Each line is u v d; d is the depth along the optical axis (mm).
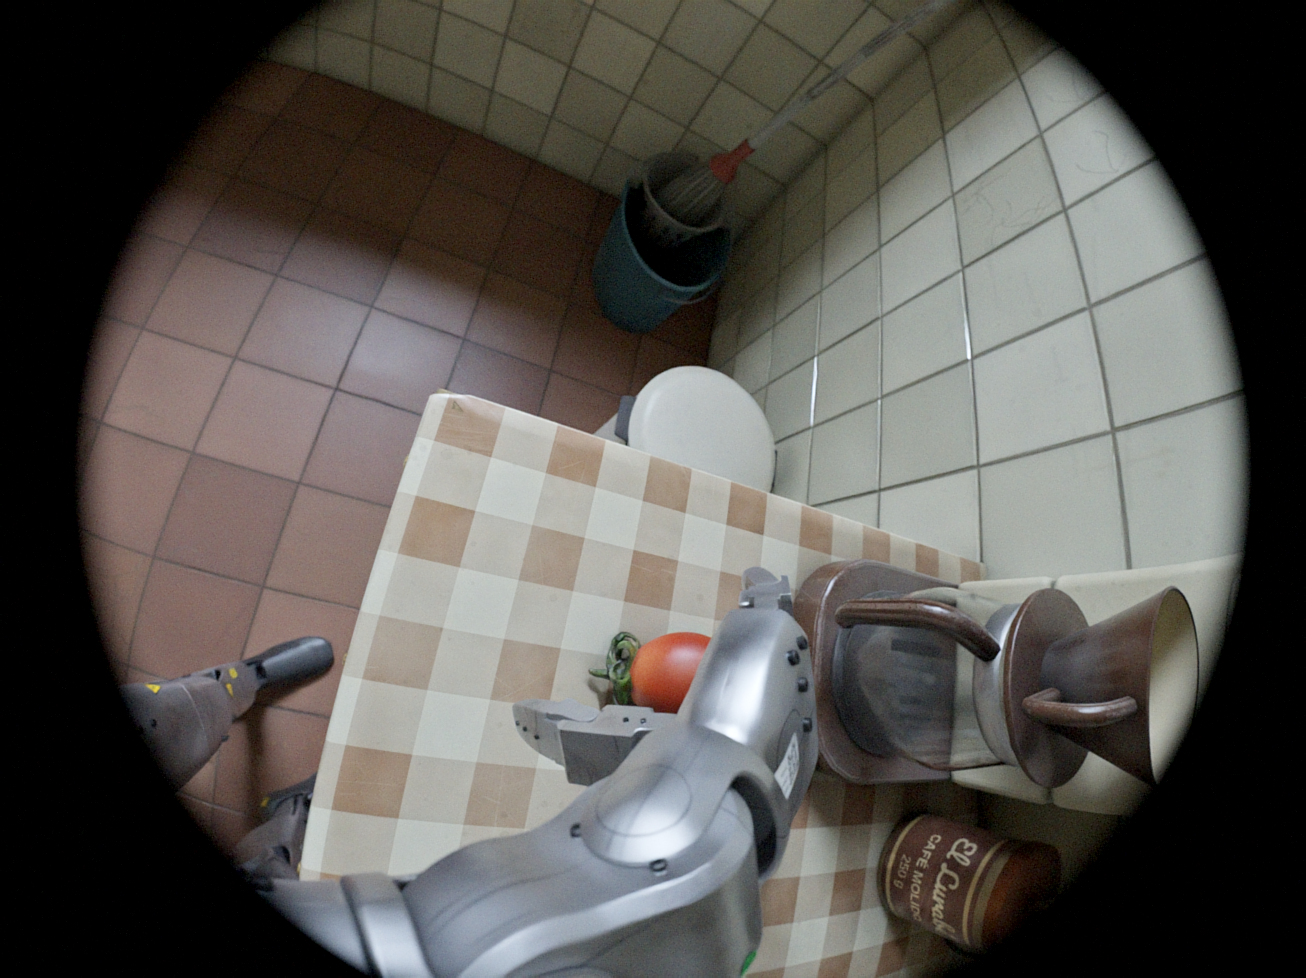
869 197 920
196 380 850
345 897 88
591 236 1316
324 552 894
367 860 241
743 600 263
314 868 228
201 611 780
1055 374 515
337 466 936
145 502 771
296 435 914
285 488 887
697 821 124
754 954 118
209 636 777
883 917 372
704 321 1418
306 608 859
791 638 210
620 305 1203
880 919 370
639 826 121
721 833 123
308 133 1038
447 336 1088
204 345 867
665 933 104
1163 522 383
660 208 1071
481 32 972
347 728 254
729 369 1247
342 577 898
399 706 268
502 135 1229
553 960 91
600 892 107
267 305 934
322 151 1045
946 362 659
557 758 218
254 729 775
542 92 1102
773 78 994
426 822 259
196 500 813
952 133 750
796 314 1039
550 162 1294
